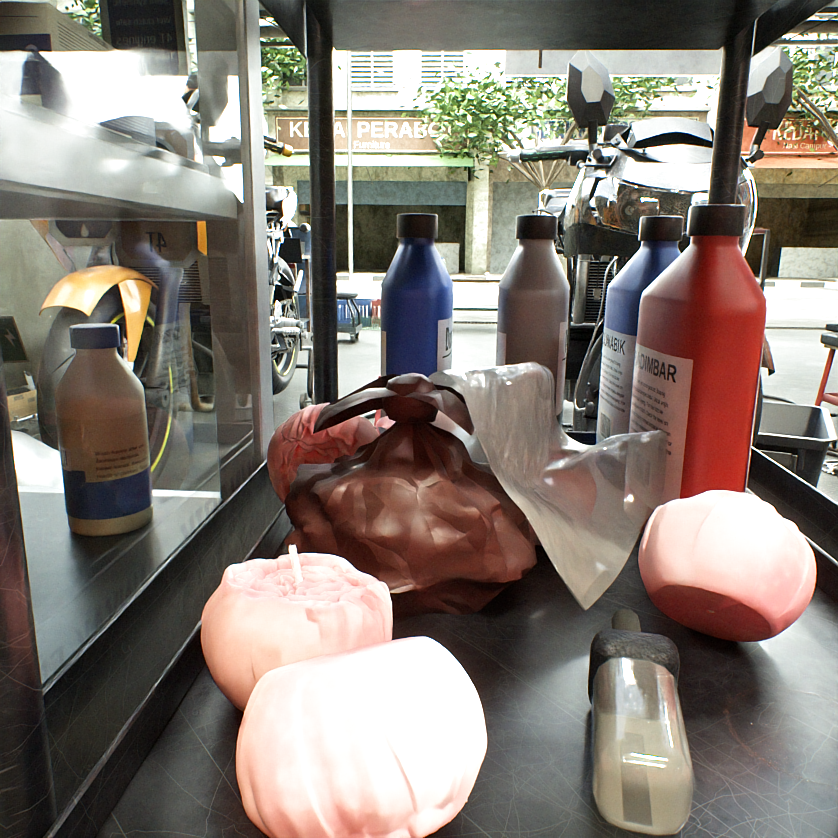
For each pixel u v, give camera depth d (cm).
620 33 59.9
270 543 46.2
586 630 38.3
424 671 22.6
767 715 31.3
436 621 39.0
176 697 31.1
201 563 41.8
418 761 21.0
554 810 25.8
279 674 23.0
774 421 197.1
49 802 22.1
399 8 54.5
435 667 23.2
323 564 34.0
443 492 37.9
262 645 27.7
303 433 47.6
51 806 22.2
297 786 20.5
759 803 26.2
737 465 45.5
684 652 36.2
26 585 20.7
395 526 36.8
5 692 20.2
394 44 63.8
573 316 207.7
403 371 58.4
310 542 40.5
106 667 30.6
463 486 39.5
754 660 35.6
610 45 63.3
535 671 34.4
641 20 56.5
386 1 53.0
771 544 33.3
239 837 24.4
